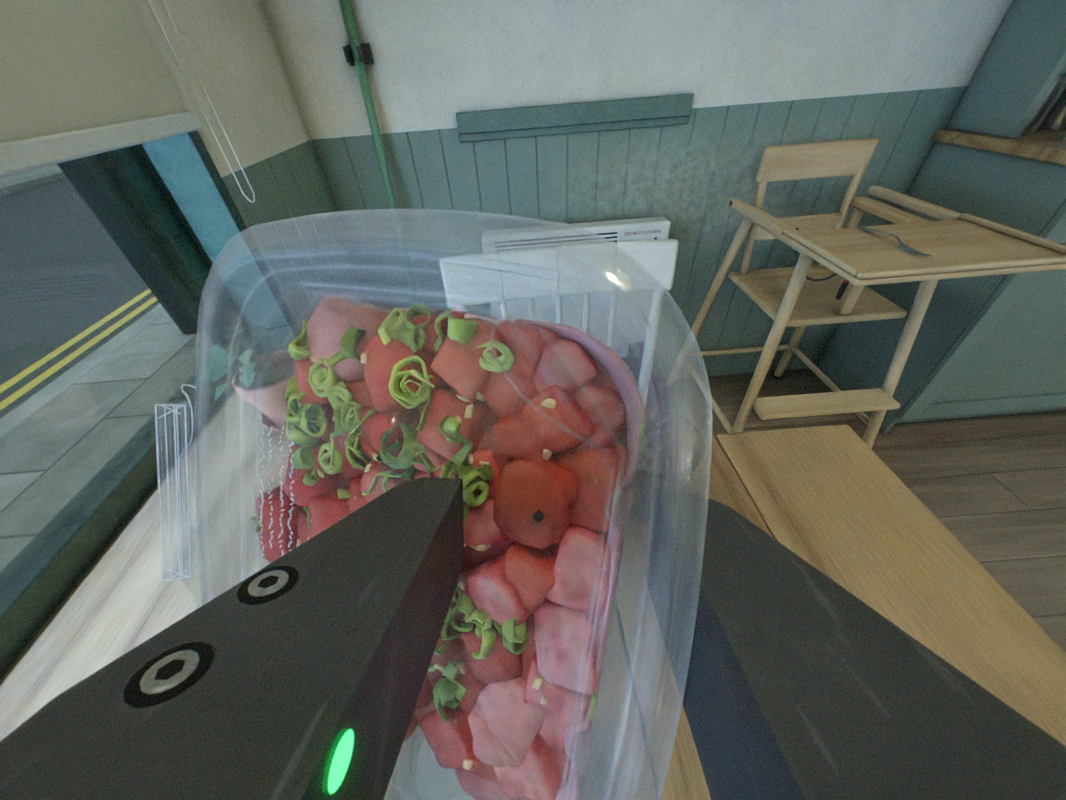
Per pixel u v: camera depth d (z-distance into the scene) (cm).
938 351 122.6
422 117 108.8
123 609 51.4
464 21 96.7
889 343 138.7
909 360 132.0
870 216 133.0
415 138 111.9
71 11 49.2
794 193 126.9
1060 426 142.2
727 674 5.3
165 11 65.5
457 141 112.9
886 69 107.2
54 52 47.0
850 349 155.4
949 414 136.4
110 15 54.2
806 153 108.5
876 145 119.1
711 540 7.5
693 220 130.9
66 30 48.5
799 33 101.4
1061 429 141.2
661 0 96.1
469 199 123.1
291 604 5.8
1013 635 32.5
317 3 93.3
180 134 68.0
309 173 108.6
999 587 35.3
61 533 55.3
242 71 83.8
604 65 103.5
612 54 102.2
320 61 100.1
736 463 47.4
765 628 5.6
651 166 119.7
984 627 33.0
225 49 79.1
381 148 108.0
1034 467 130.0
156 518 61.9
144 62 58.8
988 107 105.7
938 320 121.8
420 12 95.2
